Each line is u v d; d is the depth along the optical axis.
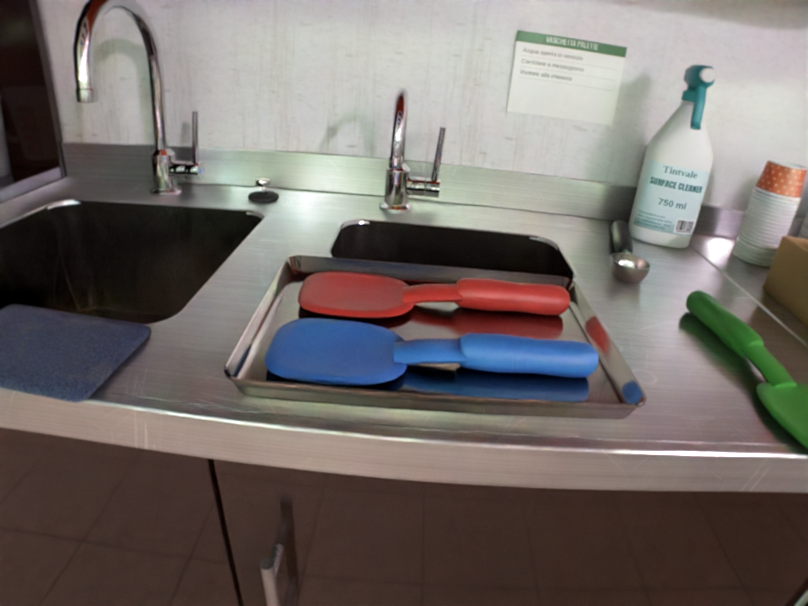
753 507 0.382
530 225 0.742
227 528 0.404
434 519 0.388
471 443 0.325
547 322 0.469
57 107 0.752
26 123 0.747
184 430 0.328
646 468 0.333
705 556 0.412
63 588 0.467
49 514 0.411
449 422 0.341
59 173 0.781
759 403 0.383
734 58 0.697
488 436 0.331
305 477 0.371
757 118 0.736
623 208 0.800
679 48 0.696
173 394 0.337
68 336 0.369
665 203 0.692
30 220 0.634
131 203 0.697
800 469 0.334
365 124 0.768
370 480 0.370
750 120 0.738
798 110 0.726
